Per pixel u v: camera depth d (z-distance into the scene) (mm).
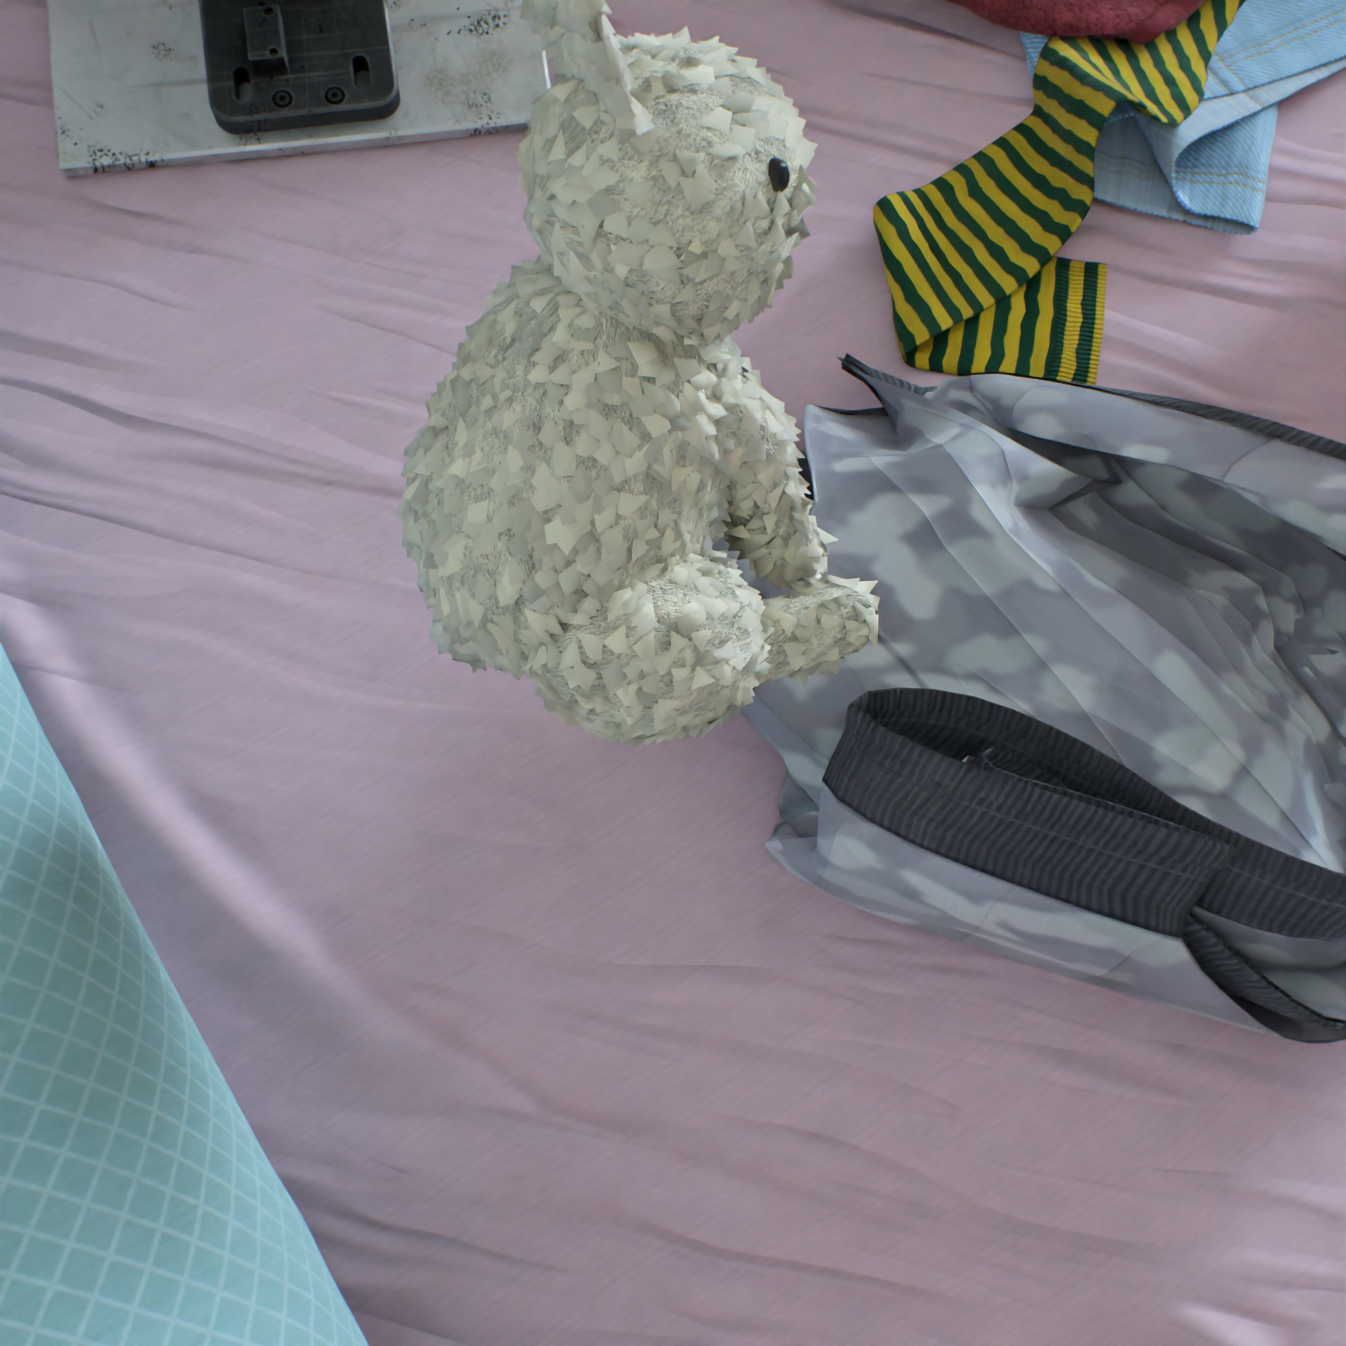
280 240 656
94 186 659
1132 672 562
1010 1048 575
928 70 692
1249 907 533
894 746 526
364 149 669
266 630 609
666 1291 550
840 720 566
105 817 584
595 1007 576
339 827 588
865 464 583
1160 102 663
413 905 582
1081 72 654
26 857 477
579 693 426
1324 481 574
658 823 595
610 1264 551
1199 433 588
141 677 602
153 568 614
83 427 628
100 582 612
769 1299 550
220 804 589
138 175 660
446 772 596
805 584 465
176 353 638
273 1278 454
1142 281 668
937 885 537
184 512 621
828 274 660
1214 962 535
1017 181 672
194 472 625
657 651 420
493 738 600
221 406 634
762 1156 564
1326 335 662
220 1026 567
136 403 632
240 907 574
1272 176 683
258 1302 445
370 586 616
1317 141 689
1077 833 525
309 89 654
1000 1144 566
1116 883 526
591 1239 552
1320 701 607
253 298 647
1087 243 672
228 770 593
